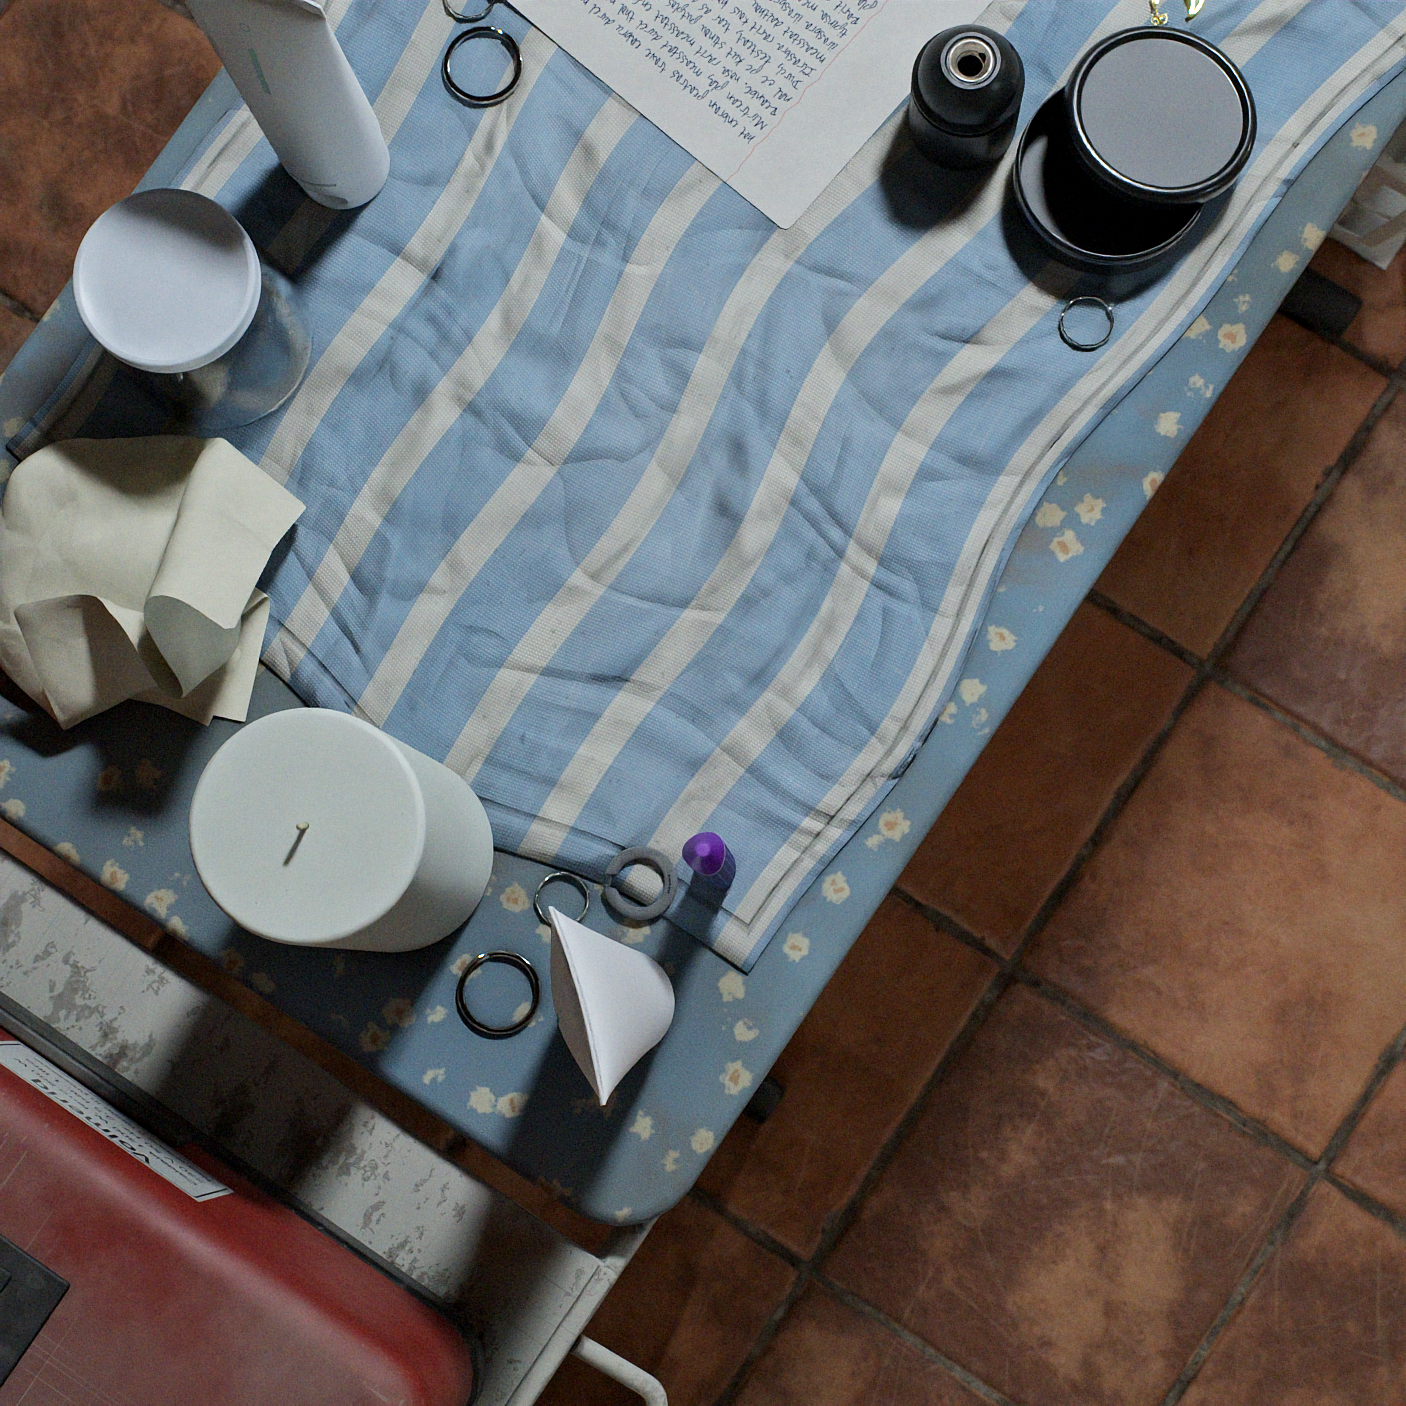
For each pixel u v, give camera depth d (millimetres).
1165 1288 1749
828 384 941
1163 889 1782
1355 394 1820
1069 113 916
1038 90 952
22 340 1861
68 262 1867
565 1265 923
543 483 940
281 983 922
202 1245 794
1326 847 1782
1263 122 946
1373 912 1775
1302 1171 1756
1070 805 1792
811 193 949
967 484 934
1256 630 1802
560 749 927
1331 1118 1759
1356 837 1782
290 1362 786
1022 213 935
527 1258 923
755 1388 1751
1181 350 938
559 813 924
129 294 866
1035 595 929
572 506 939
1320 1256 1748
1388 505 1810
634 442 941
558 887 922
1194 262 941
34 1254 793
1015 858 1789
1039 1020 1774
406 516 940
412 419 945
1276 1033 1767
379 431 945
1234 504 1814
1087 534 931
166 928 927
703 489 938
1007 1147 1764
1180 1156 1759
